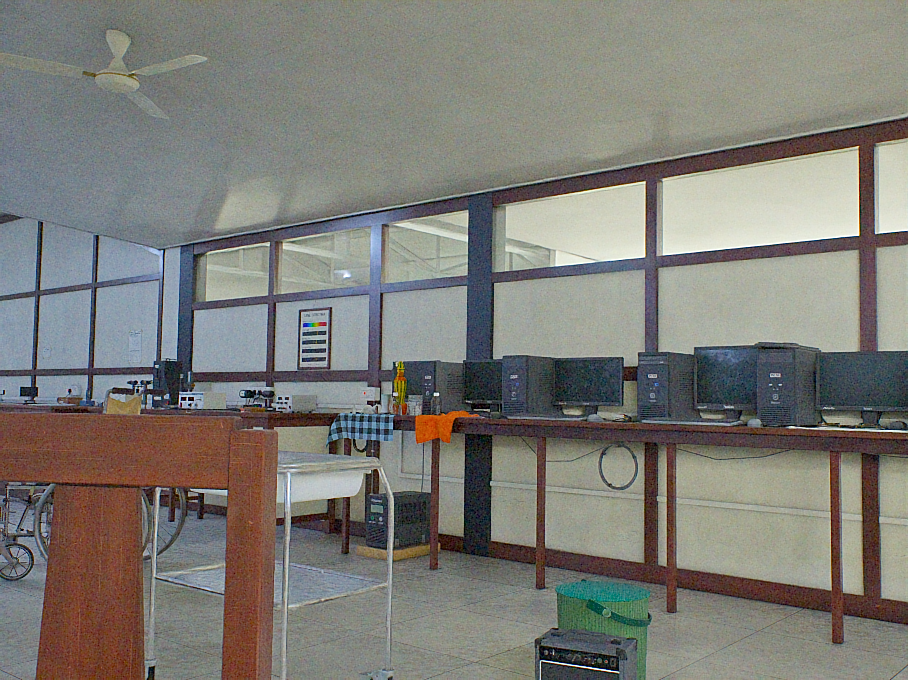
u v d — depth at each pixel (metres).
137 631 1.044
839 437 3.656
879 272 4.149
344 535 5.535
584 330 5.160
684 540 4.693
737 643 3.613
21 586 4.475
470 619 3.927
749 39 3.683
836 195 5.761
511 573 4.984
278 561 3.153
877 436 3.539
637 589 3.009
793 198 5.860
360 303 6.382
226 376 7.329
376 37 4.086
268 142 5.412
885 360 3.932
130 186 6.557
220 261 11.051
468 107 4.604
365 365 6.314
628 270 4.984
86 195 6.910
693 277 4.742
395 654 3.373
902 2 3.327
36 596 4.259
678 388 4.417
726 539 4.547
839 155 4.842
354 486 2.820
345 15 3.949
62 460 1.071
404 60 4.245
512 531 5.411
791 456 4.360
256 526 1.006
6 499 4.630
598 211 6.343
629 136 4.652
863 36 3.556
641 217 6.527
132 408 5.027
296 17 4.024
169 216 7.109
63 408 7.848
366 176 5.701
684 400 4.465
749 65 3.865
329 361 6.543
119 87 4.384
